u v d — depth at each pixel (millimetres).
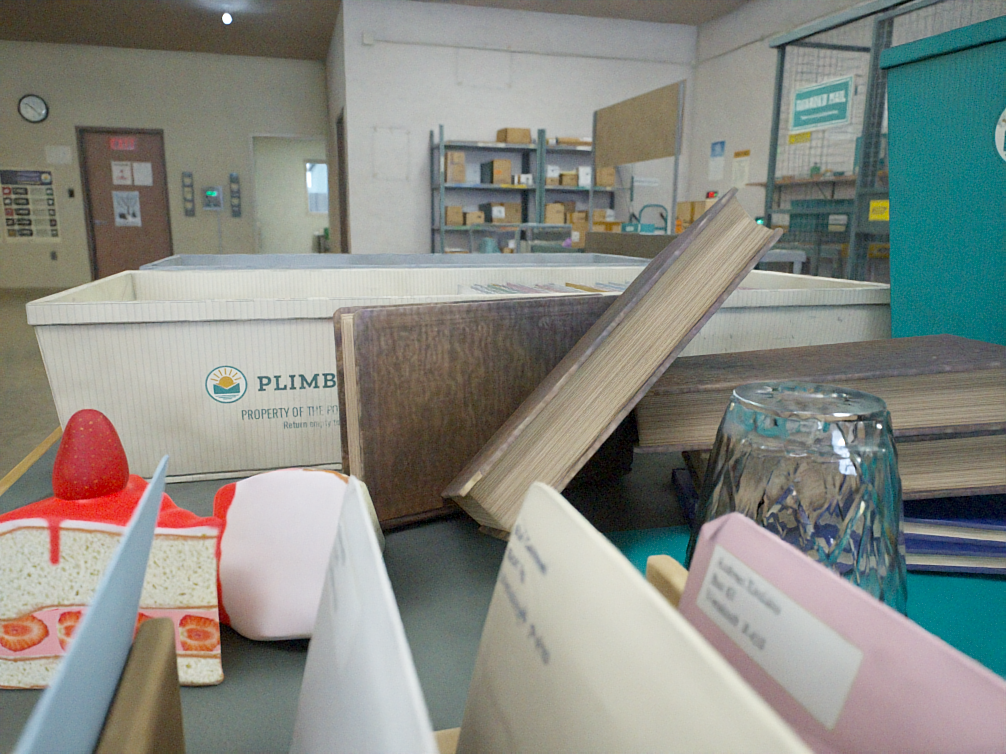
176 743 180
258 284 732
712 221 341
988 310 475
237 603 301
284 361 480
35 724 84
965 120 473
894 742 124
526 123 7676
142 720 147
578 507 451
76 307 436
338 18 7557
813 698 141
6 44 8890
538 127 7718
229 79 9619
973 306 486
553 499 171
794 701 145
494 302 422
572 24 7595
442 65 7330
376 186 7397
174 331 456
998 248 463
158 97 9441
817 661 143
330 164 9911
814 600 148
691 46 7990
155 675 162
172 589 265
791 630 151
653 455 553
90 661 112
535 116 7686
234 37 8645
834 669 139
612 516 437
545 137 7244
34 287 9497
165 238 9893
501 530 340
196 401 473
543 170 7306
